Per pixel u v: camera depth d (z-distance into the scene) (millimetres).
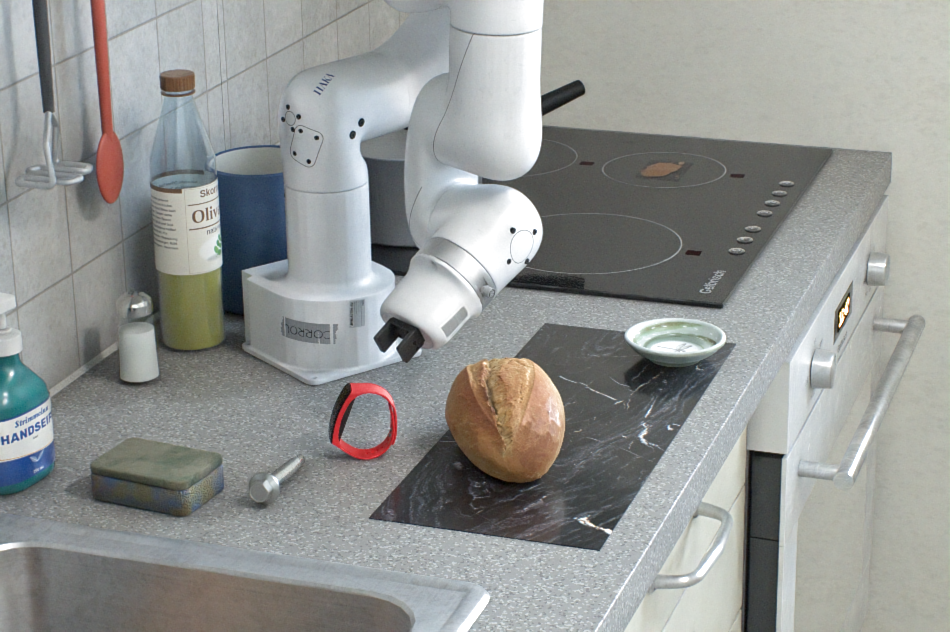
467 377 1879
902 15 2702
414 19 2083
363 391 1881
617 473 1866
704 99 2822
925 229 2782
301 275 2083
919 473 2893
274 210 2197
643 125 2861
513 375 1866
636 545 1739
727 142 2793
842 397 2568
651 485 1844
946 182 2752
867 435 2399
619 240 2433
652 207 2544
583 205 2555
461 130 1891
